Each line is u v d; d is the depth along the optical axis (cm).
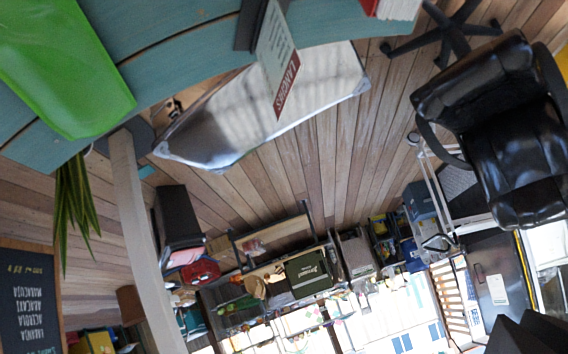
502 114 98.3
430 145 99.9
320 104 85.7
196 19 17.5
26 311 81.7
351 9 23.5
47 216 88.5
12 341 73.7
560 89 60.9
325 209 306.2
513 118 95.0
